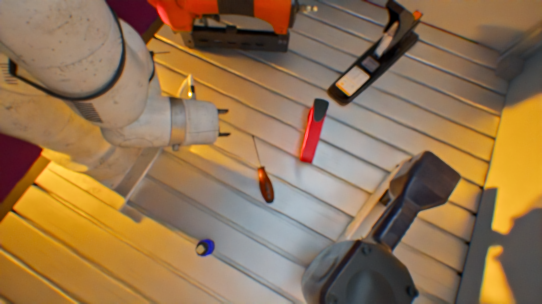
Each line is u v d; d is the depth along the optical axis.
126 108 0.263
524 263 0.379
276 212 0.525
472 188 0.529
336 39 0.651
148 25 1.726
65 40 0.166
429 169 0.346
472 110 0.587
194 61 0.629
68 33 0.164
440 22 0.649
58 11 0.151
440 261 0.486
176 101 0.376
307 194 0.537
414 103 0.596
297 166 0.544
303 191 0.533
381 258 0.269
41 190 0.531
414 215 0.336
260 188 0.510
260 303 0.462
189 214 0.512
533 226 0.392
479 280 0.437
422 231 0.502
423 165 0.347
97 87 0.218
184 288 0.470
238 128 0.581
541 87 0.508
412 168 0.349
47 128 0.353
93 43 0.184
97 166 0.457
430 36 0.654
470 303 0.433
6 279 0.474
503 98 0.597
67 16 0.156
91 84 0.211
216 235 0.499
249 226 0.505
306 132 0.532
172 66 0.624
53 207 0.516
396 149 0.569
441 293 0.468
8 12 0.139
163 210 0.514
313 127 0.524
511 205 0.447
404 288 0.259
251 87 0.606
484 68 0.623
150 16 1.751
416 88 0.605
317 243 0.495
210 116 0.405
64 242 0.506
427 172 0.344
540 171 0.424
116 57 0.214
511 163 0.490
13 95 0.301
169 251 0.490
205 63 0.627
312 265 0.363
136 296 0.466
